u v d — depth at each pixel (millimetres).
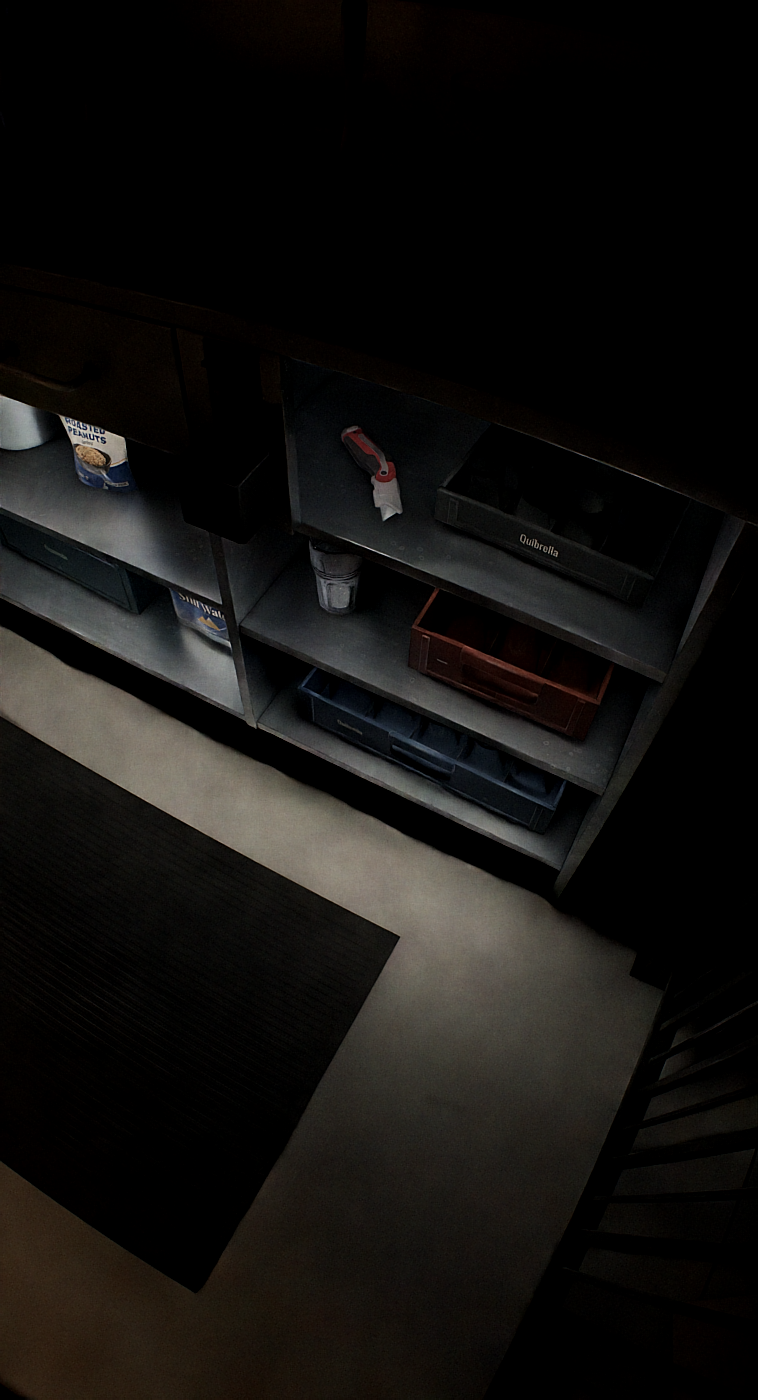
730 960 890
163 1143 1066
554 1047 1171
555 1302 832
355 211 805
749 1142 569
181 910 1267
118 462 1175
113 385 820
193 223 785
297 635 1119
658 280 747
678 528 907
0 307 800
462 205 825
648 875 1332
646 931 1272
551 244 777
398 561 865
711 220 855
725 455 589
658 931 1272
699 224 844
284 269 723
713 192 826
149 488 1234
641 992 1220
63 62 1038
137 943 1232
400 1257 995
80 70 933
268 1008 1187
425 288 708
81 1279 948
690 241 812
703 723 1506
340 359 660
